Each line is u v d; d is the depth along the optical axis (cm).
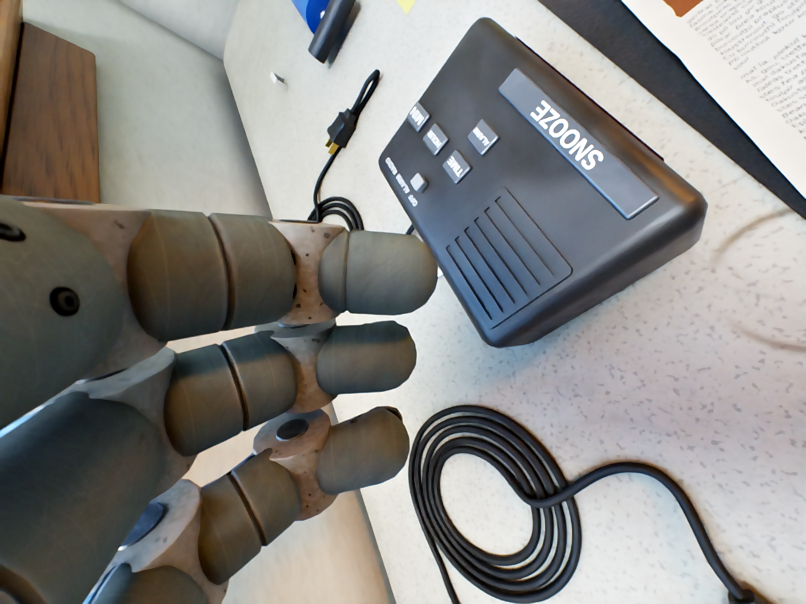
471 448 23.6
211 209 43.8
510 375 22.2
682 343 16.2
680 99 16.4
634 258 13.1
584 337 19.2
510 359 22.2
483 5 24.6
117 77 46.2
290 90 44.9
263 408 8.3
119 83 45.8
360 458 9.6
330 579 28.5
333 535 30.7
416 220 20.5
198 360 7.6
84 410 5.5
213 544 7.5
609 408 18.2
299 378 9.2
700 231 13.6
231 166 51.7
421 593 26.8
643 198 12.4
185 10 61.4
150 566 6.4
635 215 12.6
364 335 9.6
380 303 8.0
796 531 13.6
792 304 13.9
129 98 45.4
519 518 21.5
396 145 21.9
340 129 33.9
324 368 9.3
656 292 17.0
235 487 8.3
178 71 56.9
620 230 13.0
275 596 25.4
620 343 18.0
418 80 28.8
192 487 8.2
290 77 45.0
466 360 24.6
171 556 6.8
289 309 7.6
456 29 26.2
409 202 20.9
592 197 13.8
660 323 16.8
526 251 15.5
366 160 33.3
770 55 14.3
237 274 6.2
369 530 33.2
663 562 16.5
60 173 31.7
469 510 24.0
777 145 14.0
